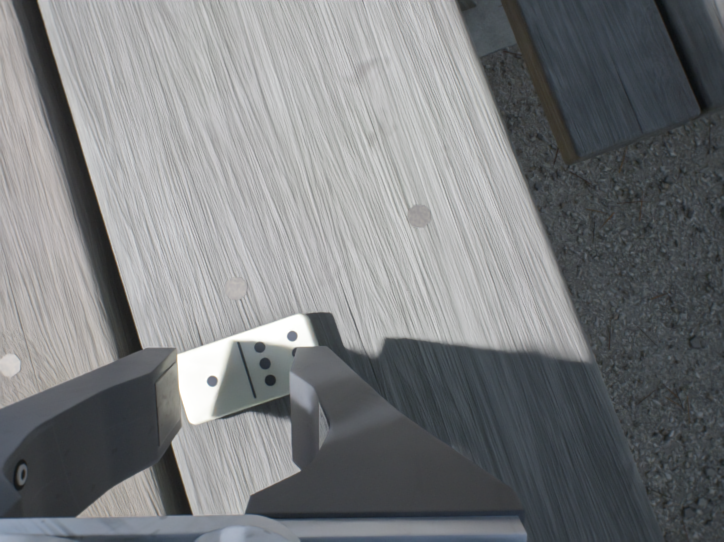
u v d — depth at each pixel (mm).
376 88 180
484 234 173
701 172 899
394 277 175
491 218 174
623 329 889
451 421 170
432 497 80
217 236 180
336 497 80
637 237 897
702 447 866
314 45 182
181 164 183
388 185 177
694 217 894
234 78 184
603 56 485
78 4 190
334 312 175
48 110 190
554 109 494
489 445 168
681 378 877
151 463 135
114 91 186
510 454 168
